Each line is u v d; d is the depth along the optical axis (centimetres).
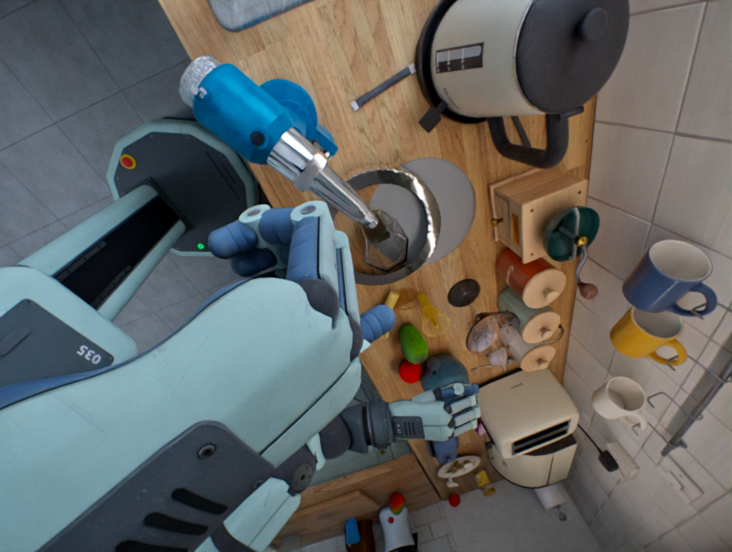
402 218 56.6
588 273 70.3
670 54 36.6
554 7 23.8
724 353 44.1
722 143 34.9
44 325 38.0
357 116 45.3
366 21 38.7
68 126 105.9
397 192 53.5
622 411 60.9
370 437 37.6
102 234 73.8
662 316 50.0
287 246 11.4
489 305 74.7
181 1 34.0
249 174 109.1
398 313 70.1
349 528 138.0
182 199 107.2
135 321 159.3
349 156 48.5
